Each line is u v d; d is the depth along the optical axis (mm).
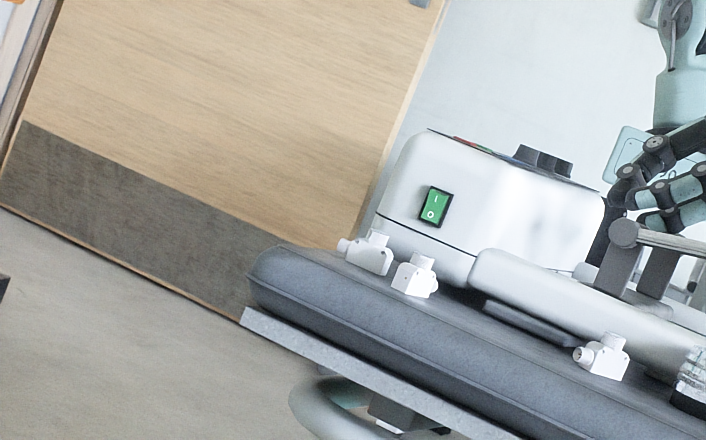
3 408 2630
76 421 2721
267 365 3799
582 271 1544
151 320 3789
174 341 3658
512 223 1316
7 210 4505
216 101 4225
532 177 1342
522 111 4035
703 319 1495
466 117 4096
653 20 3893
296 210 4106
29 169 4456
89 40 4404
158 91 4301
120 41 4362
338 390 1345
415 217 1315
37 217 4434
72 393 2885
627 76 3929
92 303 3717
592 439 1102
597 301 1251
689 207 1423
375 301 1186
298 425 3322
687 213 1422
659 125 2035
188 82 4264
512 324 1271
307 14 4131
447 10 4138
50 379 2920
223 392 3351
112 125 4354
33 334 3204
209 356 3646
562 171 1542
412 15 4008
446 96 4123
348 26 4080
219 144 4212
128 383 3114
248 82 4189
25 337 3155
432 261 1231
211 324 4028
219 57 4230
